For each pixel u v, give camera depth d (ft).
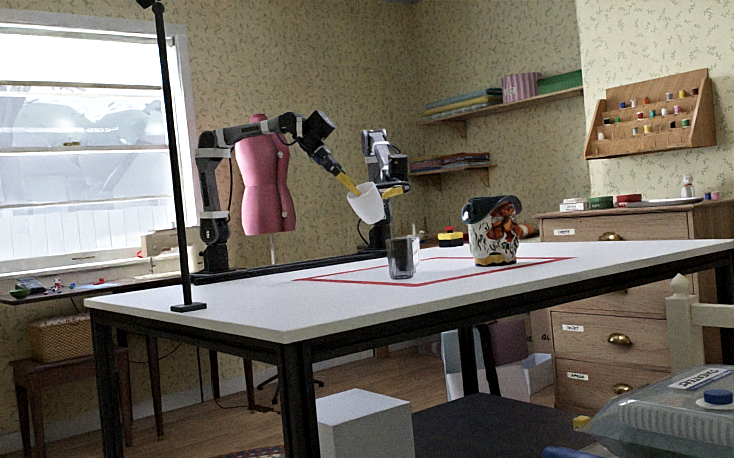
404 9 17.224
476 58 15.960
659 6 9.998
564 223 9.872
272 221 13.137
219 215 7.387
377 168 8.708
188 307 5.125
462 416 8.634
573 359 9.955
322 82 15.665
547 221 10.086
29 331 11.010
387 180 7.500
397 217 16.836
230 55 14.317
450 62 16.573
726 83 9.392
